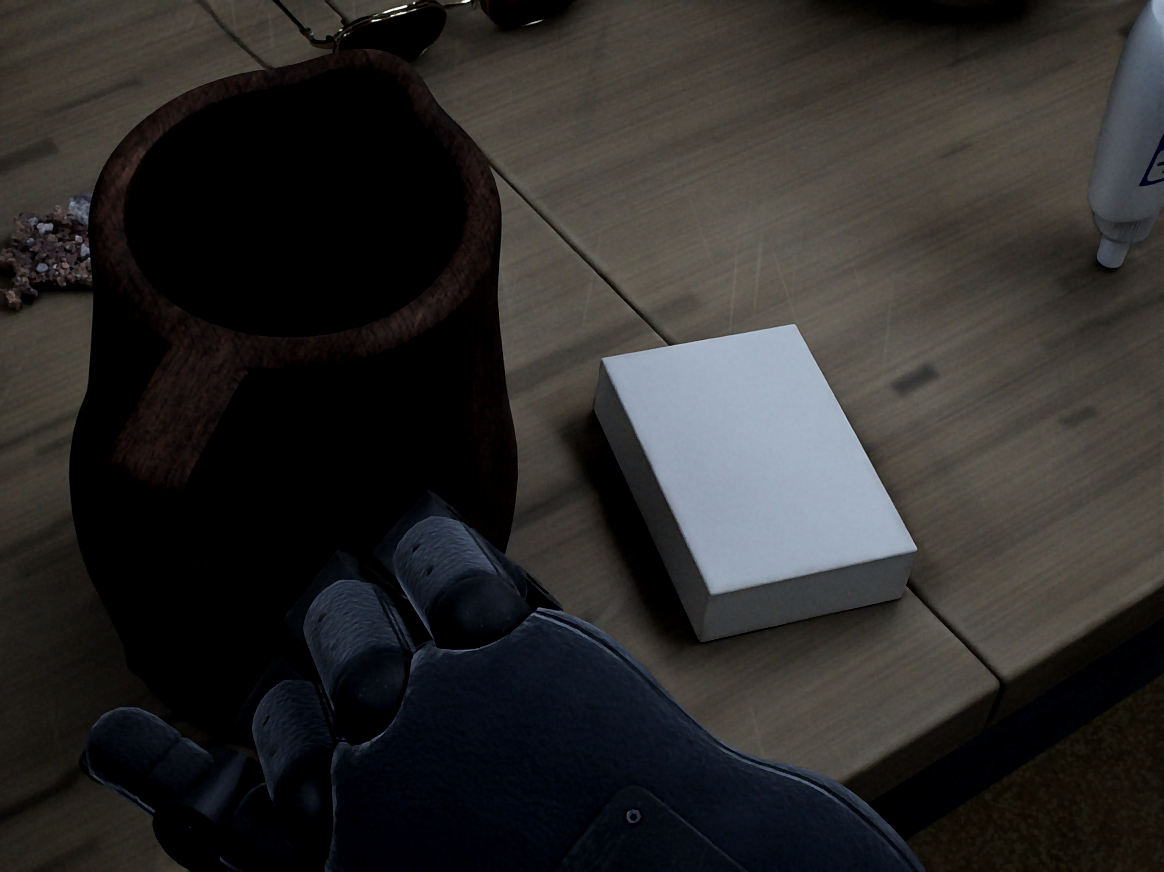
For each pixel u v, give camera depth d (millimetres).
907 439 790
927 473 780
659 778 394
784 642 726
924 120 908
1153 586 757
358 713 403
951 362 817
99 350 597
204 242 643
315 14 915
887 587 733
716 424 750
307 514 592
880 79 923
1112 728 1525
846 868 393
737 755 403
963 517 768
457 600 404
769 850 391
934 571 751
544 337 805
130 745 435
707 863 390
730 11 943
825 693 714
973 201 878
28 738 673
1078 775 1496
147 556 551
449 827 396
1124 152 787
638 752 395
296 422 567
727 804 394
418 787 397
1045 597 748
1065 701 877
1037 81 933
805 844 392
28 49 885
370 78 619
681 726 400
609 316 816
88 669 692
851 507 731
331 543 602
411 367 568
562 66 908
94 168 842
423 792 397
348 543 604
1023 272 853
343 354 555
